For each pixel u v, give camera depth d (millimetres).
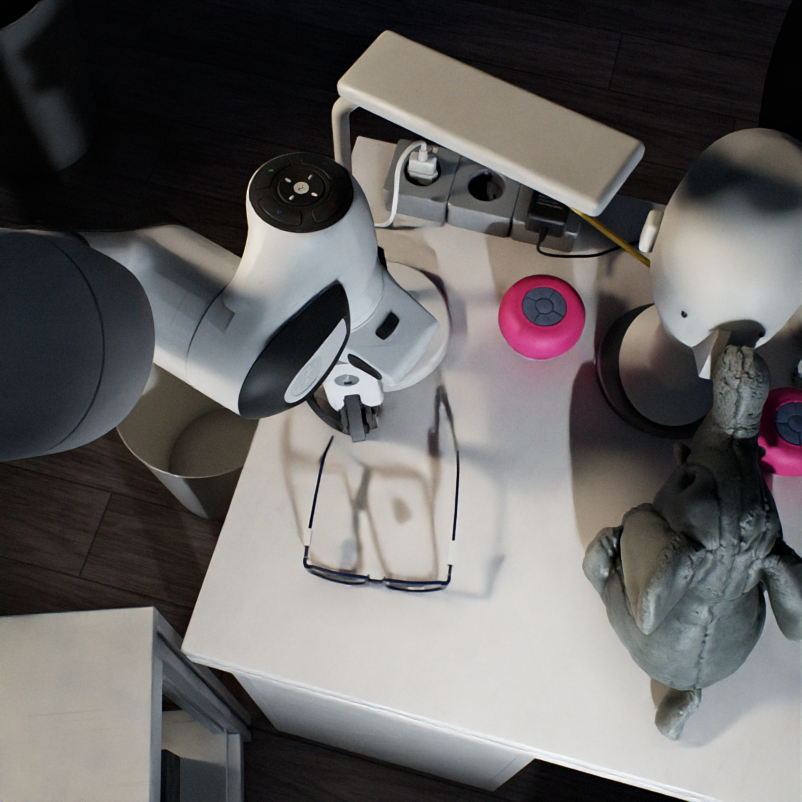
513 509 1059
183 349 733
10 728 952
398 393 1107
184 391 1813
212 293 728
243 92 2190
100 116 2164
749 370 827
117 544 1814
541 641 1008
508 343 1109
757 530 834
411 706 984
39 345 462
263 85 2197
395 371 836
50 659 976
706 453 866
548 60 2227
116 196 2089
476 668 998
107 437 1891
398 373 837
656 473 1075
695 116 2173
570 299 1091
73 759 942
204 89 2192
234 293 720
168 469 1860
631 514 914
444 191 1158
